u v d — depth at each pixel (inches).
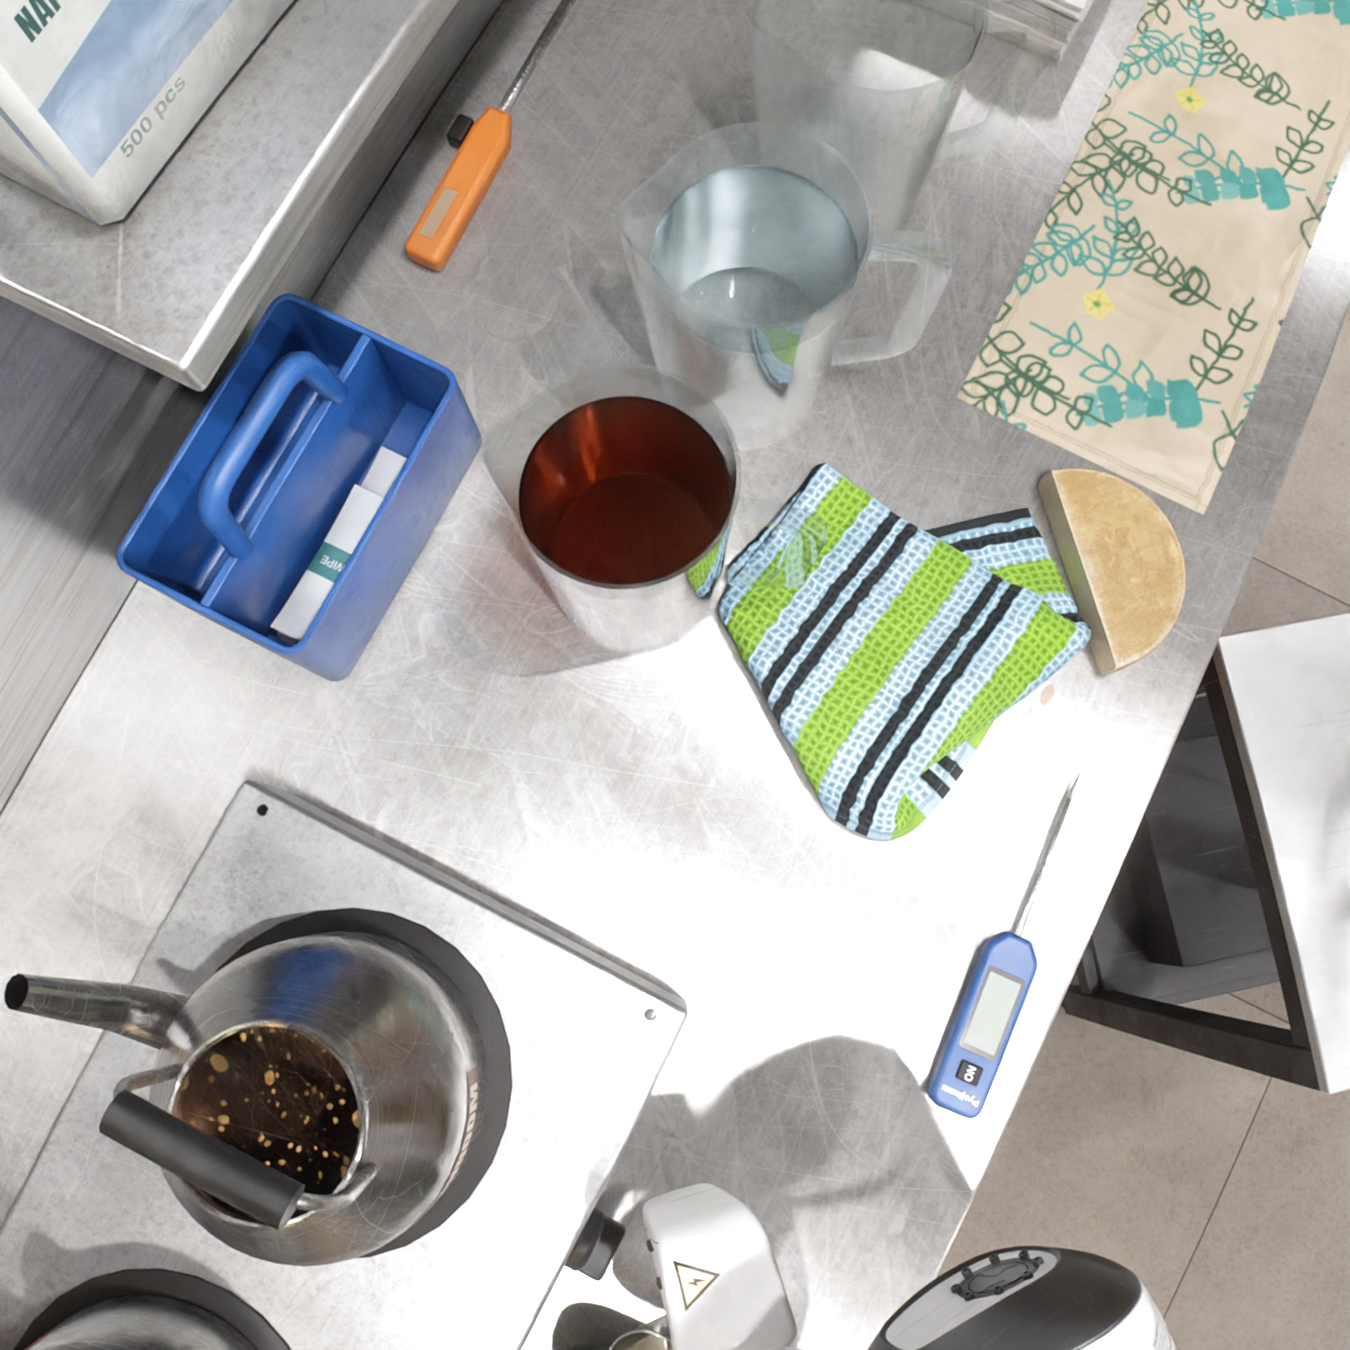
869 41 34.07
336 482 30.08
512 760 30.13
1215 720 39.82
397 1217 22.54
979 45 34.05
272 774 30.09
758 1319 20.48
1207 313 32.35
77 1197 25.73
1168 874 54.63
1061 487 30.20
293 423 31.67
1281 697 38.19
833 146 33.40
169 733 30.31
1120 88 33.74
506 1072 26.11
